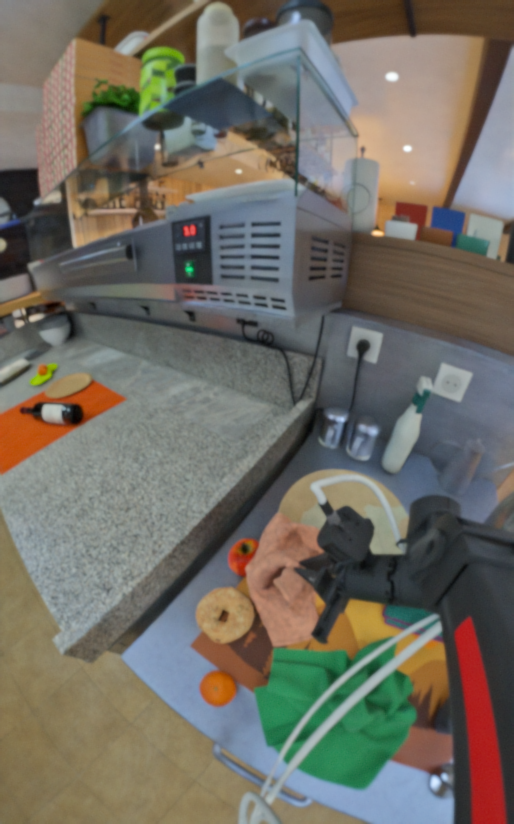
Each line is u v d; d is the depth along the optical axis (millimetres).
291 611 320
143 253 552
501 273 417
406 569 198
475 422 539
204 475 616
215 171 2604
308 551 353
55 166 581
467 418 549
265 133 477
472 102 639
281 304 443
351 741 179
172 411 840
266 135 472
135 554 437
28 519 465
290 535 385
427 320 593
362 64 686
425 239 517
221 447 701
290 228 349
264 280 433
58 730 456
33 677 605
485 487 546
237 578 411
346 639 312
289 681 255
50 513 488
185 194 3018
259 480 614
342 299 709
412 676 244
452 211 509
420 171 2101
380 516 465
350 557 211
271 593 352
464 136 1003
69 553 418
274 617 339
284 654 299
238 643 315
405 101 934
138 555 436
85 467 618
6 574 973
